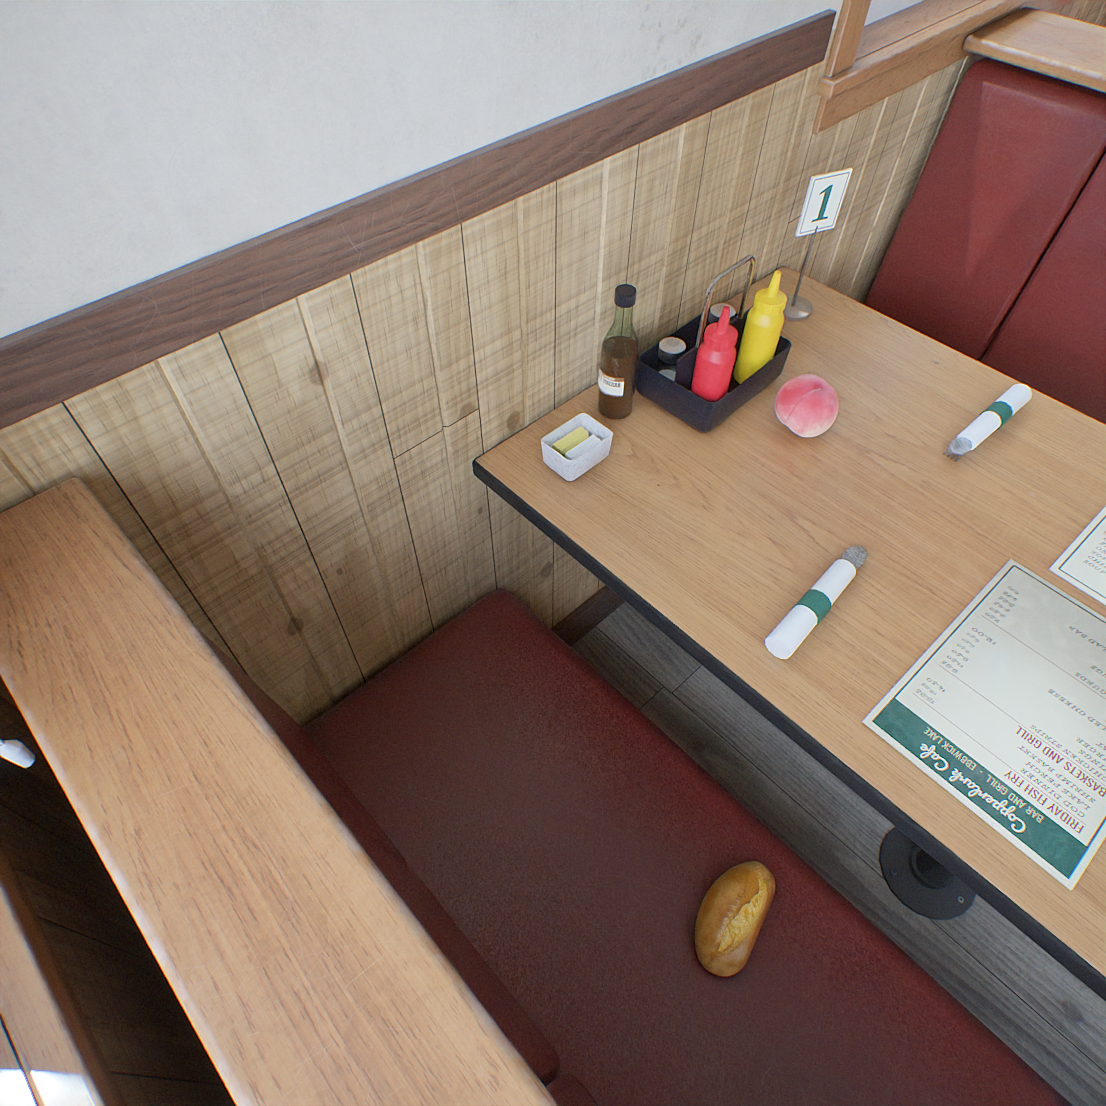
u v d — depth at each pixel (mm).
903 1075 848
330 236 671
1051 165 1319
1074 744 780
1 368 547
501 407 1021
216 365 683
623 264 1023
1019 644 854
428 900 821
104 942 676
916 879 1395
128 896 430
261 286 653
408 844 999
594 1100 801
